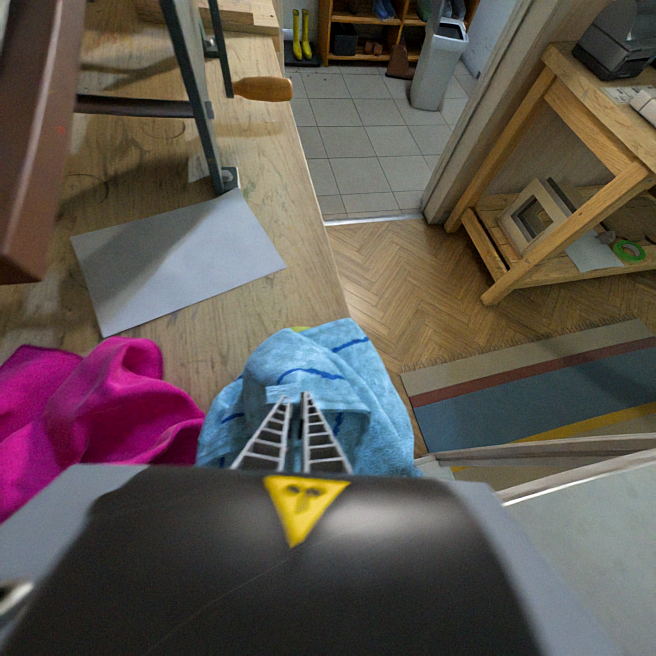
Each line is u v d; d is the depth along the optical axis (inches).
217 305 12.98
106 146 16.51
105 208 14.63
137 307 12.46
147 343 11.45
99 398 9.22
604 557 9.71
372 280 56.77
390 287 56.54
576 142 55.09
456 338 53.20
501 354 52.53
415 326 53.31
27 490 8.41
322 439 5.34
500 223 55.96
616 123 33.67
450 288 58.17
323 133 76.02
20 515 2.42
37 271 4.01
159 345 11.89
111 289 12.69
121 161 16.16
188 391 11.23
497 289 53.37
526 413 48.13
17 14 5.67
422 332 52.93
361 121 80.53
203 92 13.37
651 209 62.41
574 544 9.75
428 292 57.10
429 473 37.06
